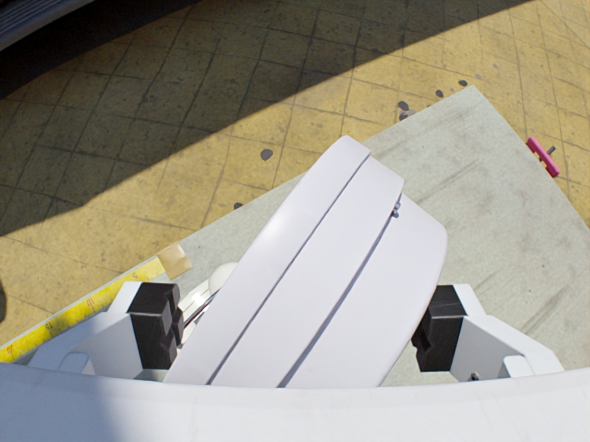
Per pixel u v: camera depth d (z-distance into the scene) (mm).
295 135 1383
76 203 1268
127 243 1230
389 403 69
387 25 1598
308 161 1350
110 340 102
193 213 1272
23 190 1277
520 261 439
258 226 441
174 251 427
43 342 387
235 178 1319
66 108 1398
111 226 1246
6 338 1104
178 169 1323
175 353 118
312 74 1480
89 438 61
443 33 1604
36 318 1133
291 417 67
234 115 1402
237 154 1349
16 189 1278
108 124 1376
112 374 104
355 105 1438
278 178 1324
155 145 1351
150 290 116
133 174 1311
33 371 74
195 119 1392
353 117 1419
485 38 1616
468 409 66
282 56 1506
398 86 1480
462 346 106
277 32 1551
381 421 66
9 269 1180
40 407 65
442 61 1543
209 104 1416
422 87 1486
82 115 1388
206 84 1447
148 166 1323
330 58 1512
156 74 1459
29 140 1347
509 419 63
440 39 1589
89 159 1326
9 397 66
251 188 1309
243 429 65
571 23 1735
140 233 1243
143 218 1260
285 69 1483
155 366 114
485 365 100
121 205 1272
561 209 466
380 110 1436
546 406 64
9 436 59
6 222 1235
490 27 1647
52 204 1264
